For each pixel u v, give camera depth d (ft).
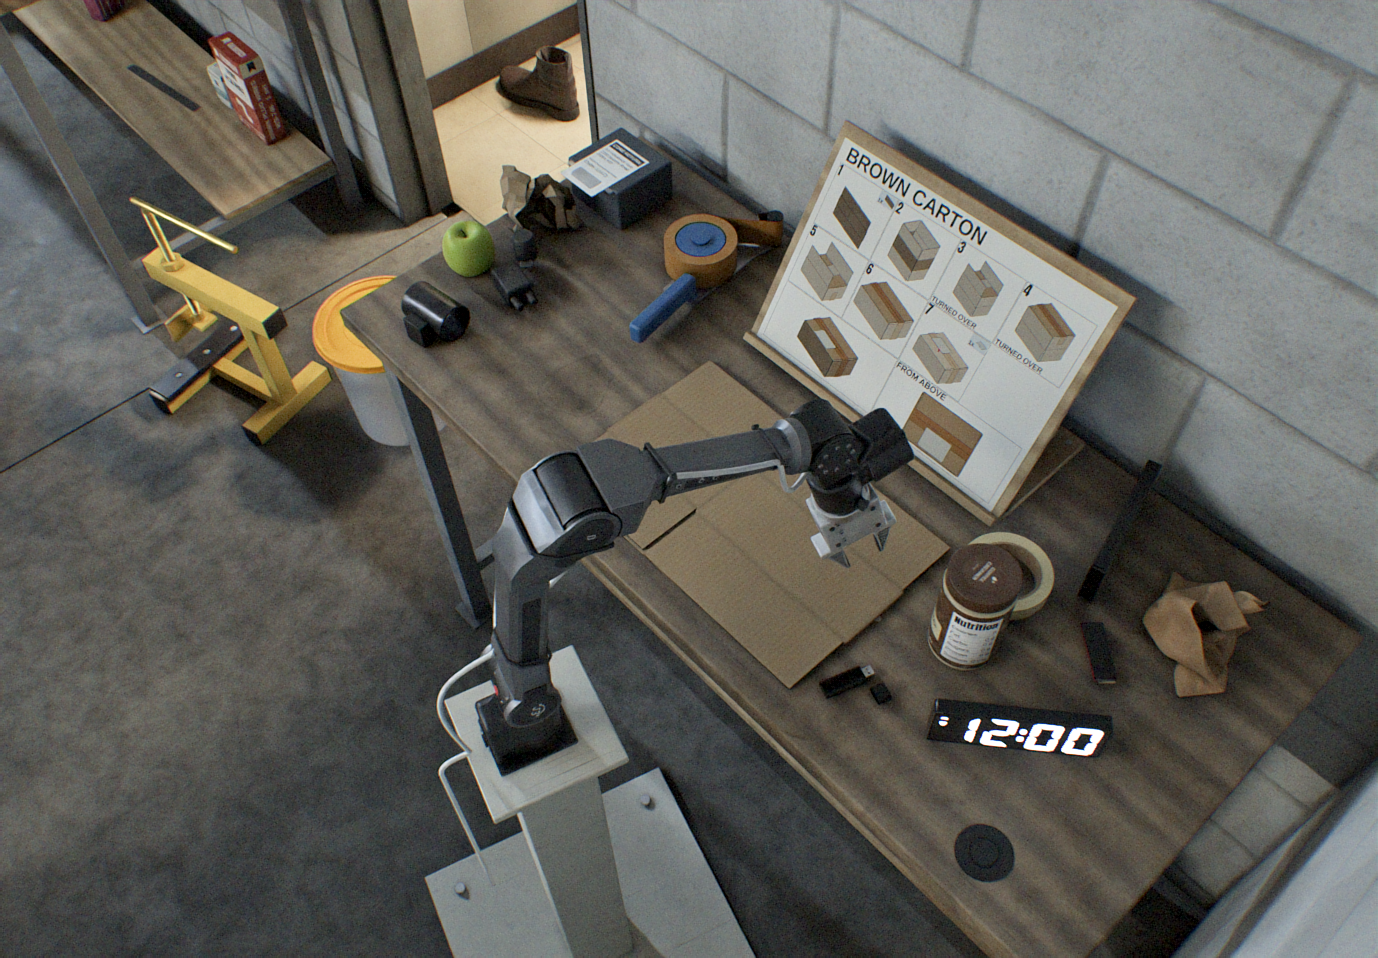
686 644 4.686
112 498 8.728
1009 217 4.895
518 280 5.721
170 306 9.881
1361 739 5.079
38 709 7.738
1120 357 4.871
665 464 3.590
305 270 10.104
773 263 5.917
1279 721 4.433
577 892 5.627
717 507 5.023
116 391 9.341
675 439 5.242
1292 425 4.412
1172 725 4.432
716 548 4.902
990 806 4.262
